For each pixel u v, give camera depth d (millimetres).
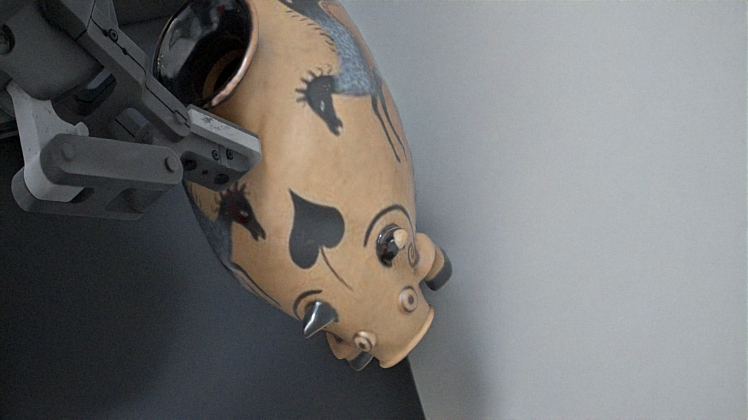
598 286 582
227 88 586
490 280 690
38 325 796
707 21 475
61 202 532
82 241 821
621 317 567
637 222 543
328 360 816
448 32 694
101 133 566
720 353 499
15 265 808
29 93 524
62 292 806
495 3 637
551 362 637
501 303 681
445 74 706
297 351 815
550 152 606
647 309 545
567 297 611
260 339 814
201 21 614
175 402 791
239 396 798
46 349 791
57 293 805
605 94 552
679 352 526
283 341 816
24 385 781
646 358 552
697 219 501
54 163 513
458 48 685
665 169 517
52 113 530
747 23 453
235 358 807
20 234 816
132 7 873
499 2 633
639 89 526
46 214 824
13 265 808
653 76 515
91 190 536
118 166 534
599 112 559
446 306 752
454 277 735
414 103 753
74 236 821
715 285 495
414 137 761
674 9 494
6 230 816
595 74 558
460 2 675
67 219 825
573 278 603
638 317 553
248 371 805
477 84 670
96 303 807
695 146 495
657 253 532
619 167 550
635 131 534
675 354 529
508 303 673
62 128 531
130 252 823
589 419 608
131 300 811
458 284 731
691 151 498
